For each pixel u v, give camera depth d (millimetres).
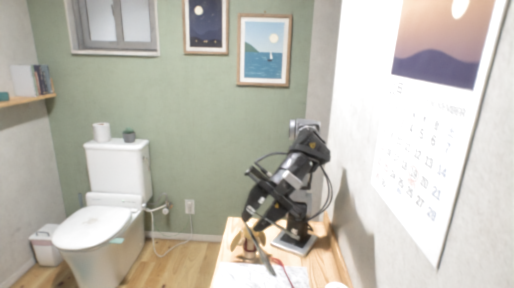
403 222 538
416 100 511
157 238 2412
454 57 409
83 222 1790
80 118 2145
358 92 861
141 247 2242
